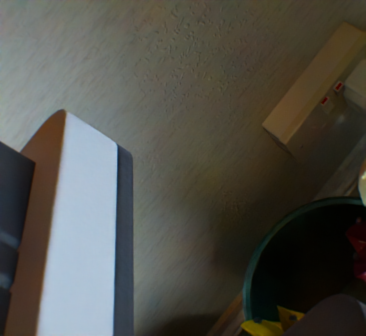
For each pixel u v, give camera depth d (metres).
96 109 0.618
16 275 0.052
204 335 1.153
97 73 0.591
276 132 0.856
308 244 0.969
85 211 0.056
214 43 0.691
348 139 1.114
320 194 1.155
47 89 0.559
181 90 0.696
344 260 1.136
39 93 0.555
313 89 0.854
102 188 0.060
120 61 0.604
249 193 0.957
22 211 0.058
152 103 0.673
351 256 1.129
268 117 0.863
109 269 0.053
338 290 1.248
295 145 0.873
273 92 0.839
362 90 0.857
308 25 0.807
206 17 0.657
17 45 0.511
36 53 0.529
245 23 0.710
